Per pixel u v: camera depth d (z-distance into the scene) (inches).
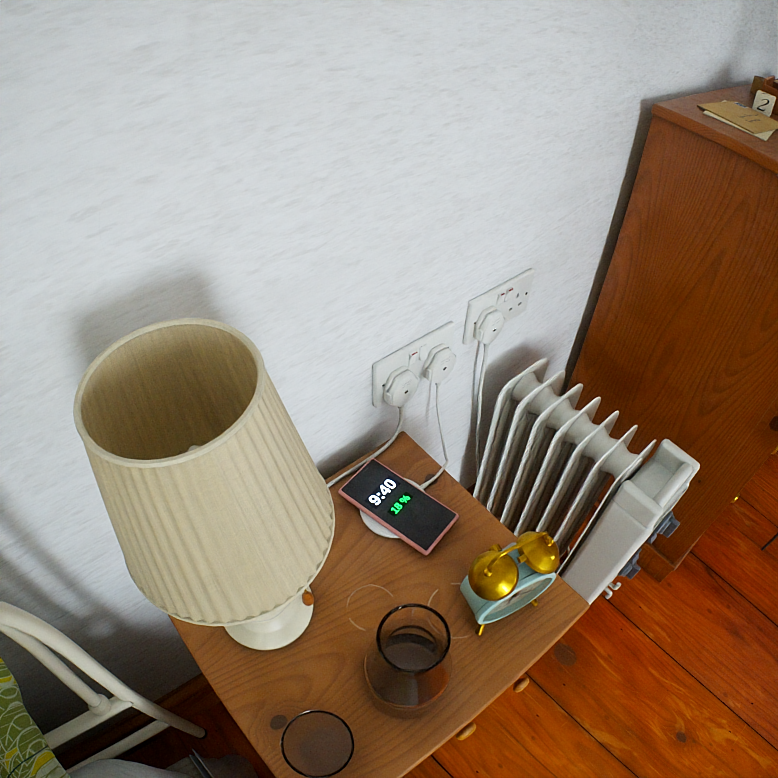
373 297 25.49
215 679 21.90
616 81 28.05
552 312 39.93
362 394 29.60
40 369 16.11
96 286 16.00
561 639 45.98
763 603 46.97
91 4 10.95
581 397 48.25
